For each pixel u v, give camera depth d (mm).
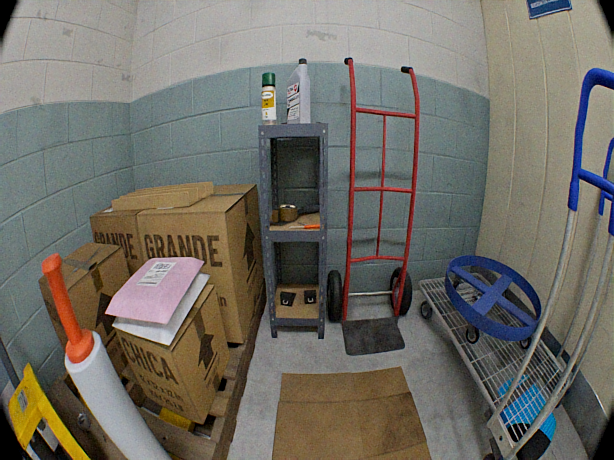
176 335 487
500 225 1060
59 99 446
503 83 872
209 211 730
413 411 679
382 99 1122
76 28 407
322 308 1063
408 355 957
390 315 1243
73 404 317
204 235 749
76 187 685
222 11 981
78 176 695
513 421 409
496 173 1083
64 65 414
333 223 1316
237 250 852
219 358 707
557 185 533
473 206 1267
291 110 977
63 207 584
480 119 1105
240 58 1070
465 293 1020
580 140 151
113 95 909
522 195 837
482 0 816
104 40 685
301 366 957
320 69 1089
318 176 1193
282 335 1138
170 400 510
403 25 991
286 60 1077
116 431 193
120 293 448
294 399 790
